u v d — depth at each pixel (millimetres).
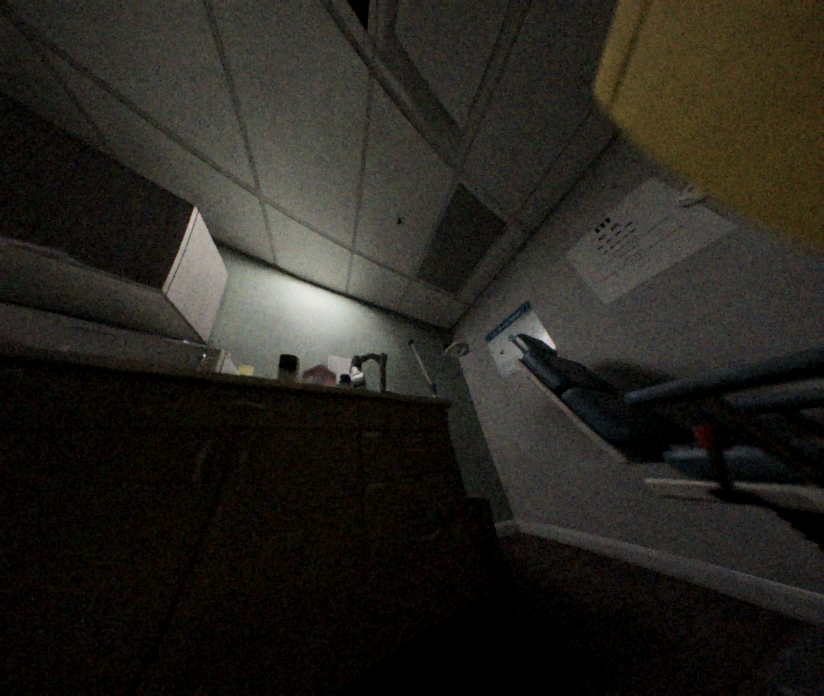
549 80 1142
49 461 425
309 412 648
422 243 1549
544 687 540
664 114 358
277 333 1353
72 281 857
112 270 831
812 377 501
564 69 1135
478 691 528
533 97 1161
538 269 1553
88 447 443
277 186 1252
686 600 875
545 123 1228
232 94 1066
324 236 1452
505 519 1539
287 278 1613
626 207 1230
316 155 1172
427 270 1746
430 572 605
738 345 929
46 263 814
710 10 320
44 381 466
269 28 976
